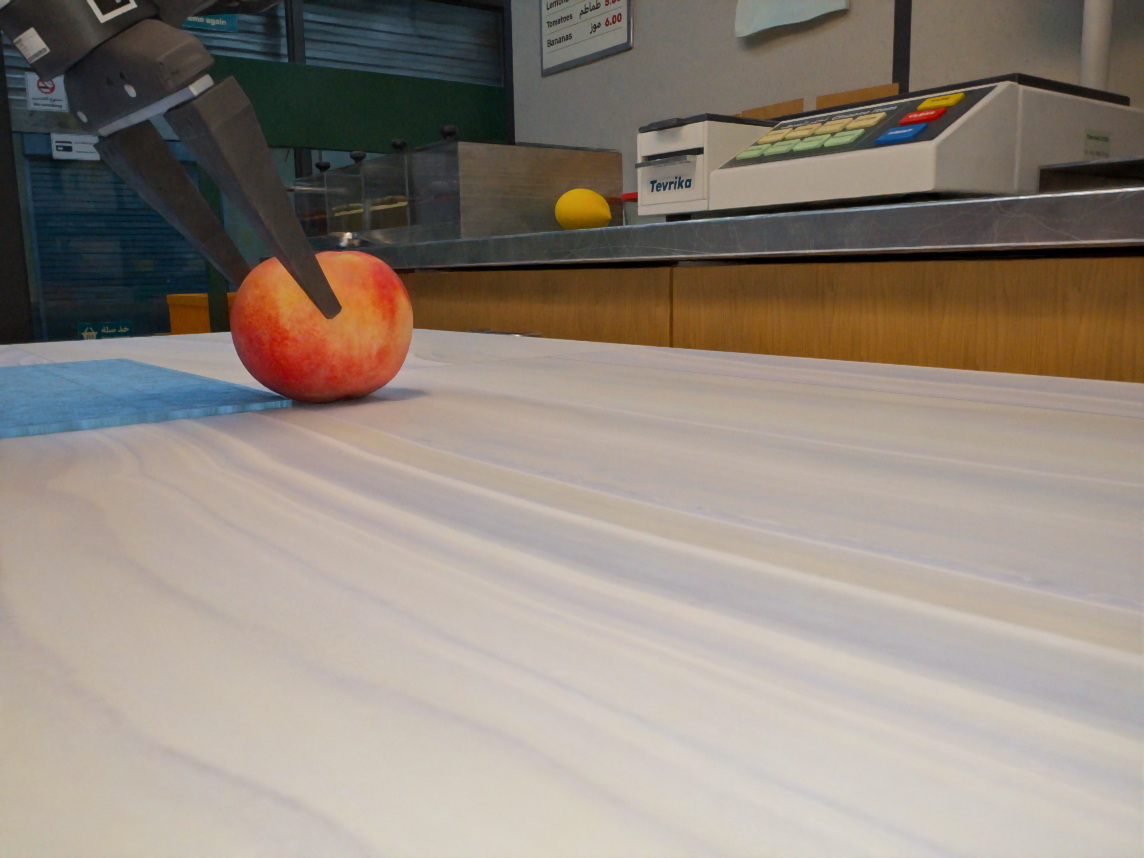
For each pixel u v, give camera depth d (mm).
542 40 1899
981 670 151
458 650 164
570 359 702
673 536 232
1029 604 180
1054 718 135
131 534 243
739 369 609
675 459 325
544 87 1922
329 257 473
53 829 112
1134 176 758
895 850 105
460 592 194
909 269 679
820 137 803
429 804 116
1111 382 506
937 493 269
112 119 419
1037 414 405
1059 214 561
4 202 3302
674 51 1605
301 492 287
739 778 121
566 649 164
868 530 233
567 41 1832
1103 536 223
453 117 2009
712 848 106
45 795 120
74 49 380
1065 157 792
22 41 381
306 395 471
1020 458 315
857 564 207
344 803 117
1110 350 572
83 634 175
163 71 359
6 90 3283
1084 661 154
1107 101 847
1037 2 1103
